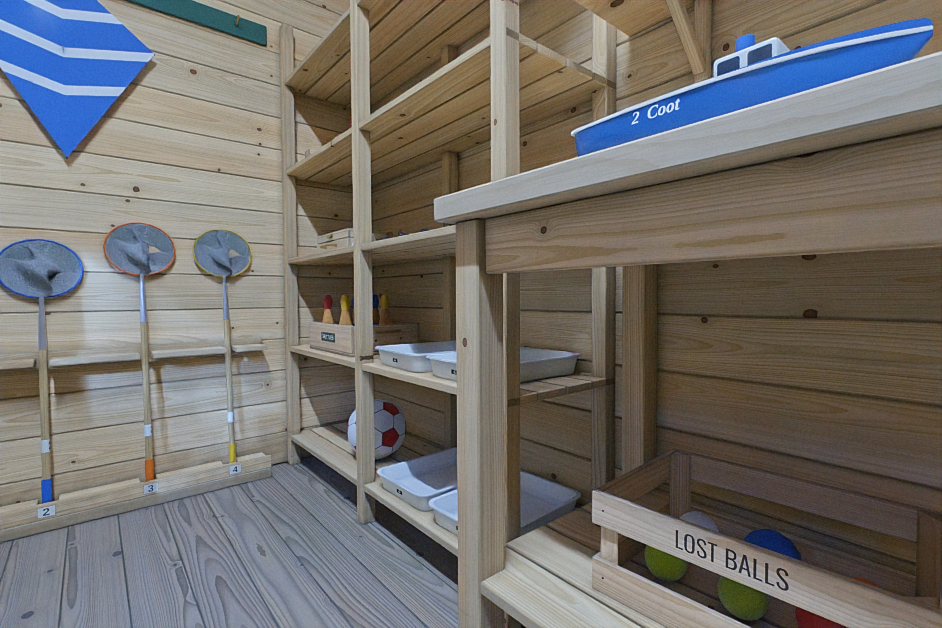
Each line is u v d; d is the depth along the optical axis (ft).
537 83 3.723
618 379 3.932
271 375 6.527
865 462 2.684
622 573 2.294
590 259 1.935
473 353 2.468
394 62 5.811
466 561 2.560
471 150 5.353
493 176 3.146
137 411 5.542
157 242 5.620
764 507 3.096
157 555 4.281
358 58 4.682
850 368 2.726
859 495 2.347
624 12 3.433
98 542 4.516
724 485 2.819
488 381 2.492
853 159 1.264
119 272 5.411
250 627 3.339
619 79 3.852
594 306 3.918
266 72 6.401
